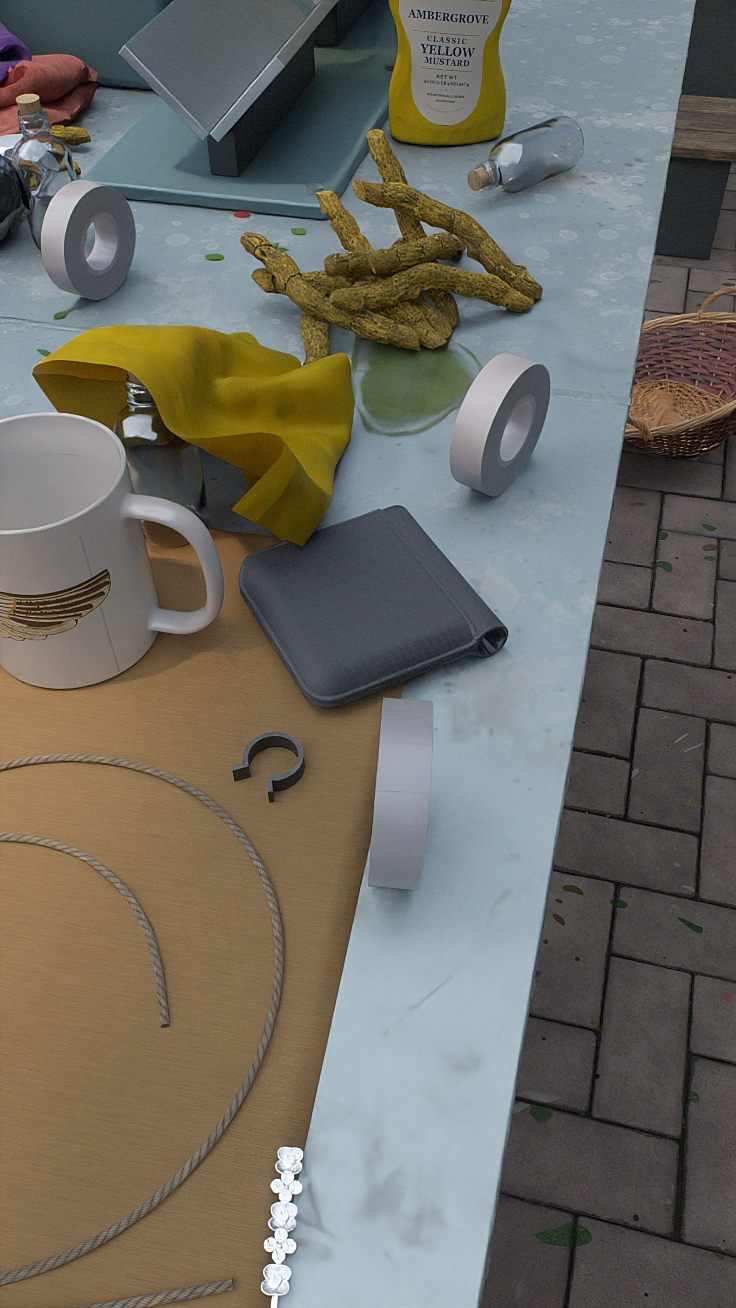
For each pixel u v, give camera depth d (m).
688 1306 1.108
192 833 0.444
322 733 0.477
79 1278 0.336
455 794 0.455
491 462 0.553
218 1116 0.368
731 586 1.806
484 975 0.400
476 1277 0.334
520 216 0.798
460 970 0.402
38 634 0.468
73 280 0.699
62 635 0.470
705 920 1.398
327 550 0.527
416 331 0.674
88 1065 0.381
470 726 0.479
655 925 1.394
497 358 0.546
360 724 0.480
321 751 0.470
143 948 0.410
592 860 1.461
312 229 0.792
